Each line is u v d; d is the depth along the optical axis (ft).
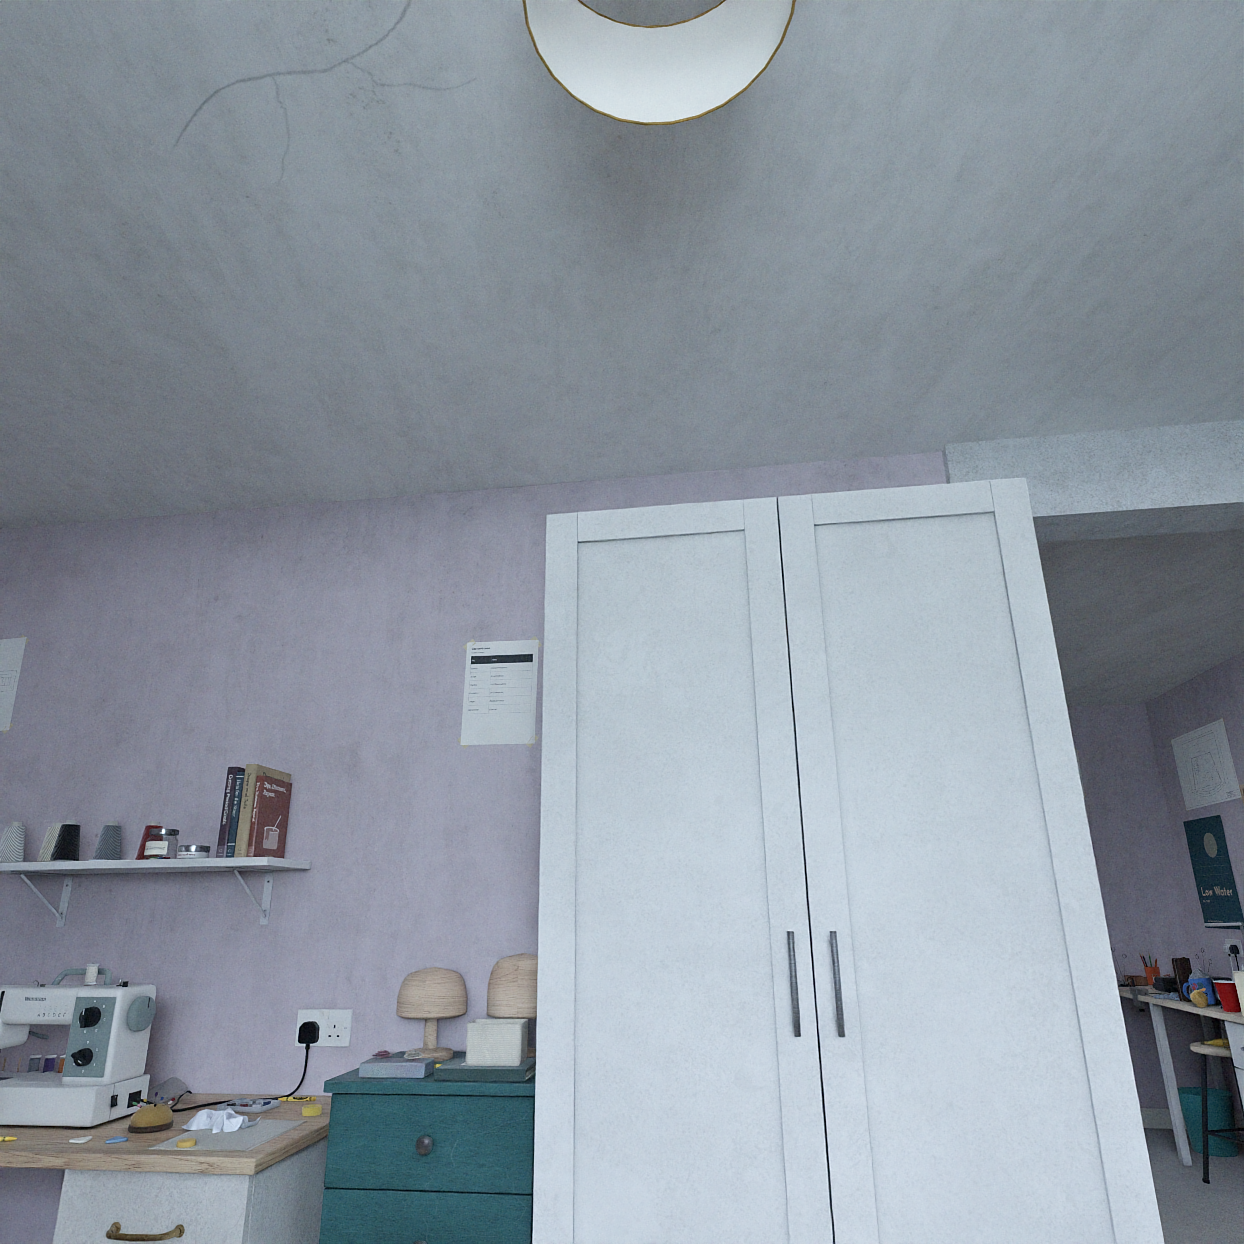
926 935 4.858
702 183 4.915
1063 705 5.118
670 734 5.439
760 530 5.761
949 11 3.990
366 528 8.472
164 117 4.469
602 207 5.073
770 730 5.328
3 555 9.022
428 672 7.887
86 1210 5.160
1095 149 4.727
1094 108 4.484
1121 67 4.267
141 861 6.949
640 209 5.091
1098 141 4.678
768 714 5.361
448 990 6.457
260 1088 6.949
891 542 5.626
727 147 4.686
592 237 5.298
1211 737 15.184
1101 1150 4.400
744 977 4.929
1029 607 5.332
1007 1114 4.531
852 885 4.999
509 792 7.419
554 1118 4.819
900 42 4.130
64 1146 5.361
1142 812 16.978
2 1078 6.256
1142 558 10.291
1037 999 4.678
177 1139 5.472
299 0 3.906
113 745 8.126
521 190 4.947
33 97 4.351
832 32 4.079
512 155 4.718
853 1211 4.473
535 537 8.164
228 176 4.829
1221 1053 12.120
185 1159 5.100
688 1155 4.688
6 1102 5.900
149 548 8.778
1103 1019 4.580
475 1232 5.254
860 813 5.119
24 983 7.518
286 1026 7.073
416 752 7.659
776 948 4.928
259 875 7.514
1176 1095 13.330
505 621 7.935
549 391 6.854
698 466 8.036
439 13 3.970
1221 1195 11.698
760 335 6.219
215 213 5.081
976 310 5.987
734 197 5.014
